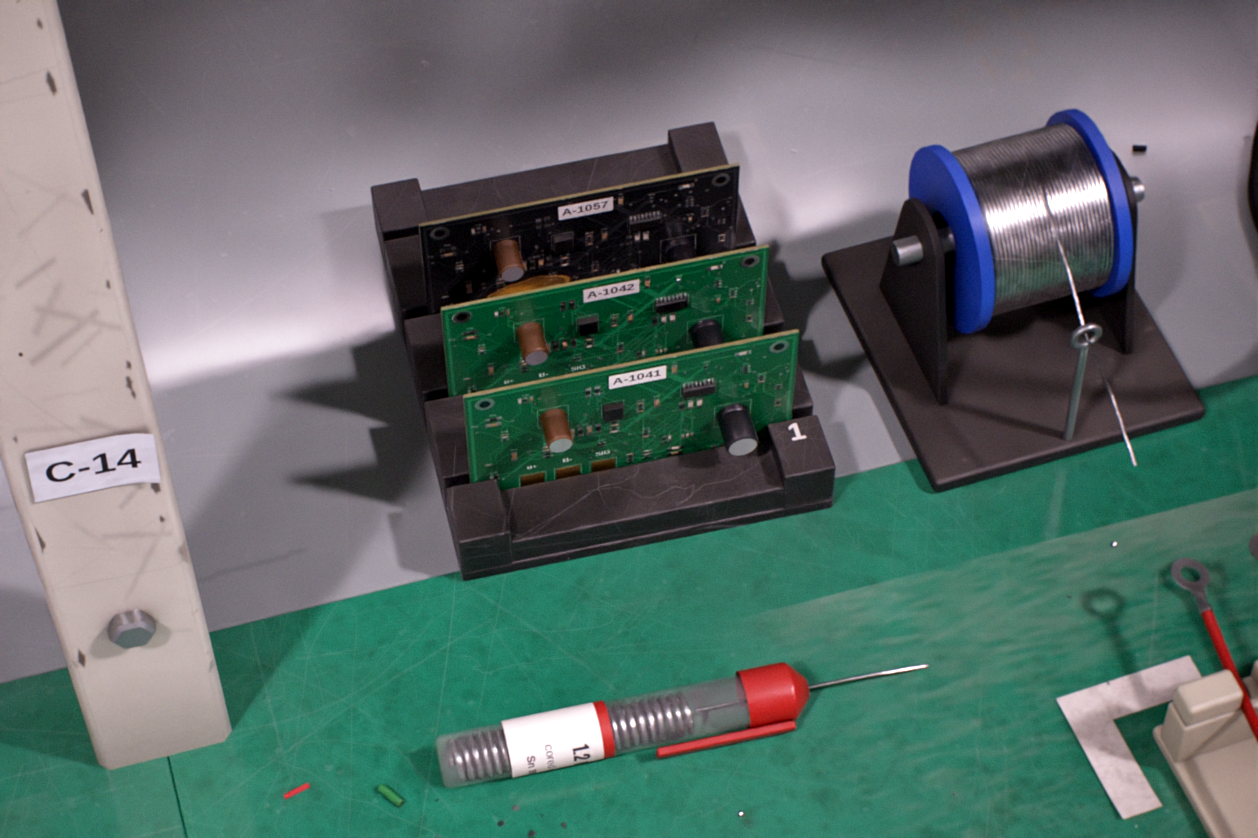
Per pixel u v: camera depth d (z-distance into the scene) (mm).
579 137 963
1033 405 878
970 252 838
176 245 945
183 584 764
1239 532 854
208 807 818
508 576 859
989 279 835
